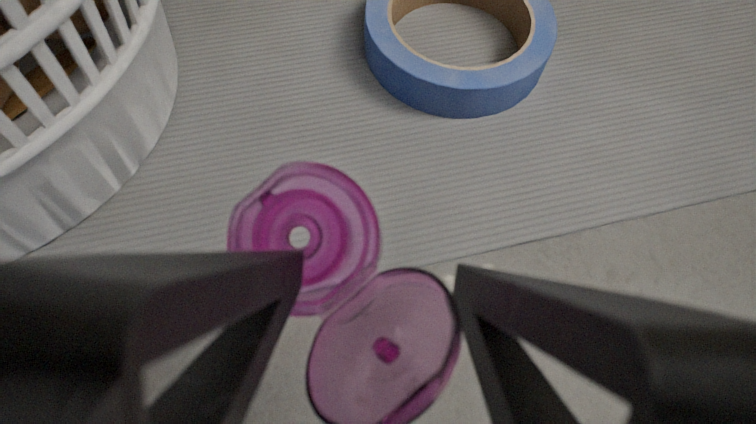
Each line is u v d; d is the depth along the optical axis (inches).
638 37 11.89
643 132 10.55
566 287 3.46
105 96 7.52
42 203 7.94
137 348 2.11
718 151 10.40
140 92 8.72
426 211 9.44
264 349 4.06
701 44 11.86
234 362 3.75
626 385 2.25
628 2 12.46
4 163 6.71
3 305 2.06
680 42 11.87
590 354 2.56
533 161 10.09
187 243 8.93
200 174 9.61
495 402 3.83
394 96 10.65
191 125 10.14
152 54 8.93
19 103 9.64
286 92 10.65
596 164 10.12
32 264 2.28
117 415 2.02
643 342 2.15
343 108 10.52
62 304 2.08
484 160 10.05
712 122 10.76
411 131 10.31
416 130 10.33
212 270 2.82
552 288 3.36
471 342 4.49
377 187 9.64
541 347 3.11
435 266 9.11
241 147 9.94
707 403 2.08
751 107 11.00
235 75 10.81
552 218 9.49
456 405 8.00
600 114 10.73
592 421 7.98
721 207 9.96
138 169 9.60
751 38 12.02
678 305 2.87
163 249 8.86
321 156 9.93
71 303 2.08
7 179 7.15
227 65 10.94
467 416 7.93
